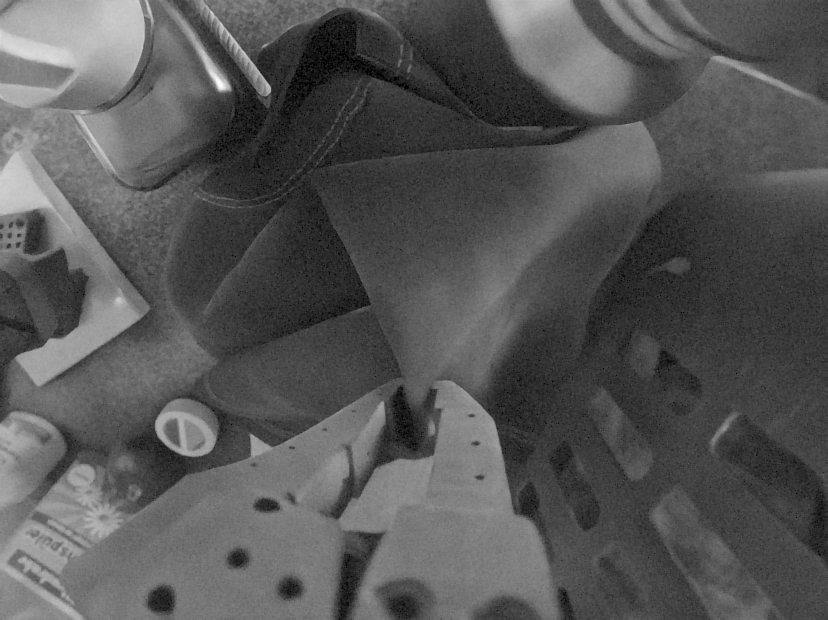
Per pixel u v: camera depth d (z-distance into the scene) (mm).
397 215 100
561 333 142
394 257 94
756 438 56
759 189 72
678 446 73
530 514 177
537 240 84
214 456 281
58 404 338
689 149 115
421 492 209
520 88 75
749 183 80
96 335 270
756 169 96
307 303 162
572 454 166
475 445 54
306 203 143
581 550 93
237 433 267
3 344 168
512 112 91
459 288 83
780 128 85
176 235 209
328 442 71
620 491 90
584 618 72
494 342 110
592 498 115
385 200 105
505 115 98
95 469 309
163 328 269
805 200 51
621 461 99
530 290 114
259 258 158
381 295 93
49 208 260
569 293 128
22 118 276
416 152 134
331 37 173
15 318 180
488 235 85
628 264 136
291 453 71
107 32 77
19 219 252
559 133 99
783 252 54
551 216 82
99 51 78
